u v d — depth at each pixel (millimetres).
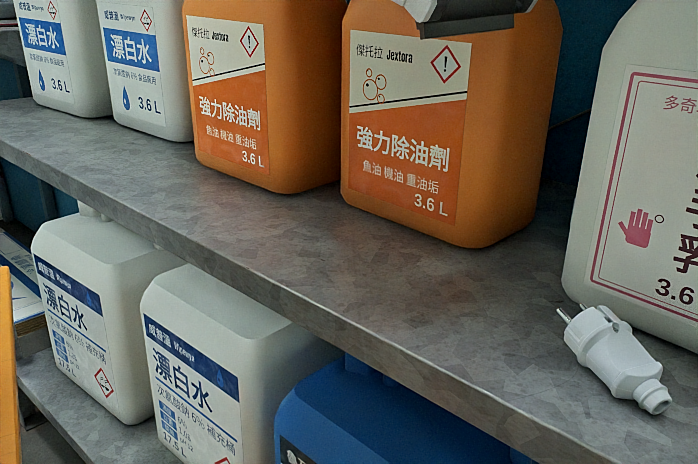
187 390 917
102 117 1010
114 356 1034
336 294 480
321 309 464
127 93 905
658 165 390
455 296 480
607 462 326
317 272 514
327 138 686
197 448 954
